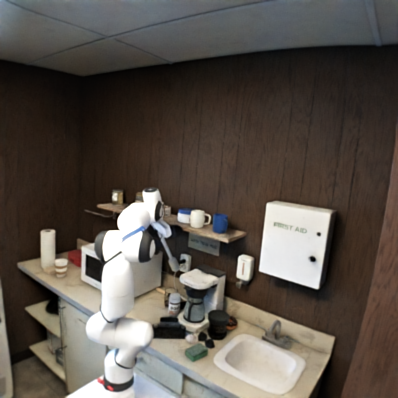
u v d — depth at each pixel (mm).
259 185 1644
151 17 1244
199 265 1932
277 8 1065
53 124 2352
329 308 1478
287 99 1517
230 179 1747
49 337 2381
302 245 1404
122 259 1040
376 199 1319
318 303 1509
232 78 1687
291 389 1216
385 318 845
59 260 2152
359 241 1375
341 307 1443
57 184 2464
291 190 1543
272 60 1544
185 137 1914
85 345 1840
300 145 1499
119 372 1096
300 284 1556
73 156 2541
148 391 1252
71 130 2487
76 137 2535
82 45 1645
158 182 2084
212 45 1549
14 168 2158
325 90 1407
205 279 1622
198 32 1387
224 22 1250
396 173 808
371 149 1314
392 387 837
